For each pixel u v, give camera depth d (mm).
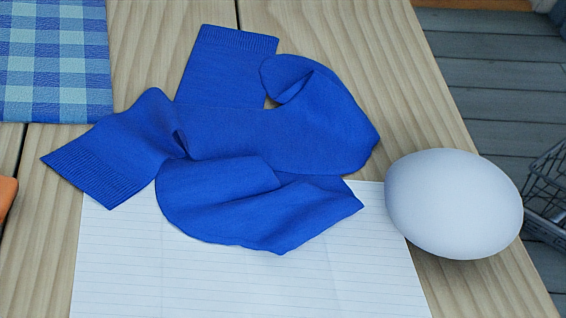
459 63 2113
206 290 405
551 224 1592
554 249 1604
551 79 2082
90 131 494
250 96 539
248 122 514
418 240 422
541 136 1891
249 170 451
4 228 439
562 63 2144
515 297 424
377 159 503
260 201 443
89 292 396
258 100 538
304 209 446
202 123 506
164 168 469
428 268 434
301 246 436
